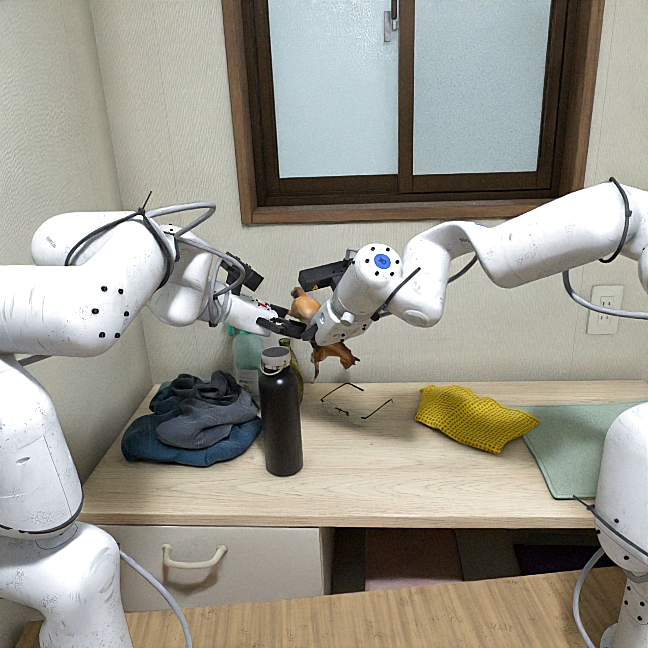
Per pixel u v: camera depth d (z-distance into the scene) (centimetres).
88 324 49.5
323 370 142.0
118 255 54.1
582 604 86.7
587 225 62.3
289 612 87.8
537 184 129.4
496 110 125.0
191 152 124.4
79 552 59.3
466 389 132.5
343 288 87.0
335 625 85.3
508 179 129.4
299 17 123.0
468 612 86.4
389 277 81.0
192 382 122.2
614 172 120.5
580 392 132.2
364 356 139.9
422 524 96.0
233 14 112.7
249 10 119.7
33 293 49.4
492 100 124.3
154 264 59.6
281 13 123.0
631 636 72.9
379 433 119.7
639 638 71.7
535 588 90.0
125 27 115.8
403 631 83.8
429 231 84.5
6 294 49.9
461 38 120.2
